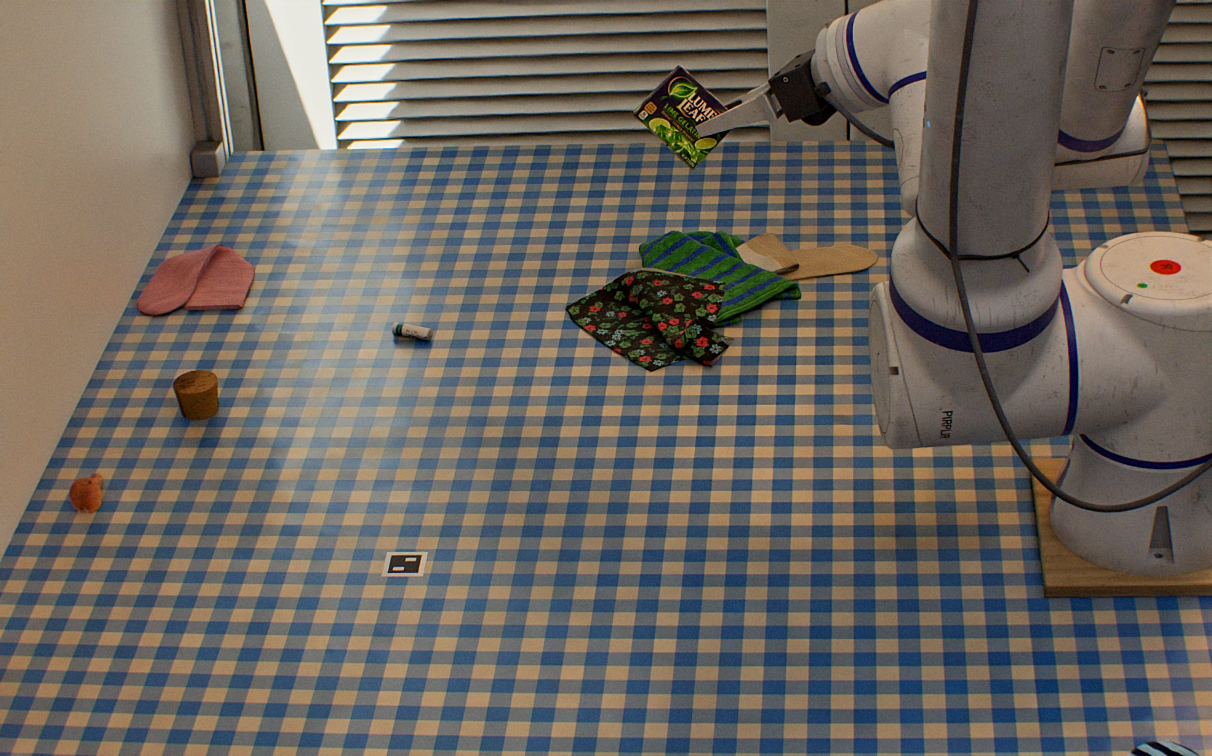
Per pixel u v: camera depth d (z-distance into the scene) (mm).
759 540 2414
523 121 3450
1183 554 2282
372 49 3404
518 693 2223
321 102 3434
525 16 3356
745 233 2980
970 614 2287
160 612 2361
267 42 3390
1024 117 1967
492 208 3077
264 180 3188
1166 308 2171
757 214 3022
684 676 2232
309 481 2551
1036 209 2064
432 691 2232
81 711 2229
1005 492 2461
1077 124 2238
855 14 2408
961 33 1917
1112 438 2262
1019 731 2133
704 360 2705
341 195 3135
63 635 2334
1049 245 2166
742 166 3141
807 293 2841
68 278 2683
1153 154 3114
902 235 2186
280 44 3391
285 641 2310
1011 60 1918
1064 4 1899
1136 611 2273
